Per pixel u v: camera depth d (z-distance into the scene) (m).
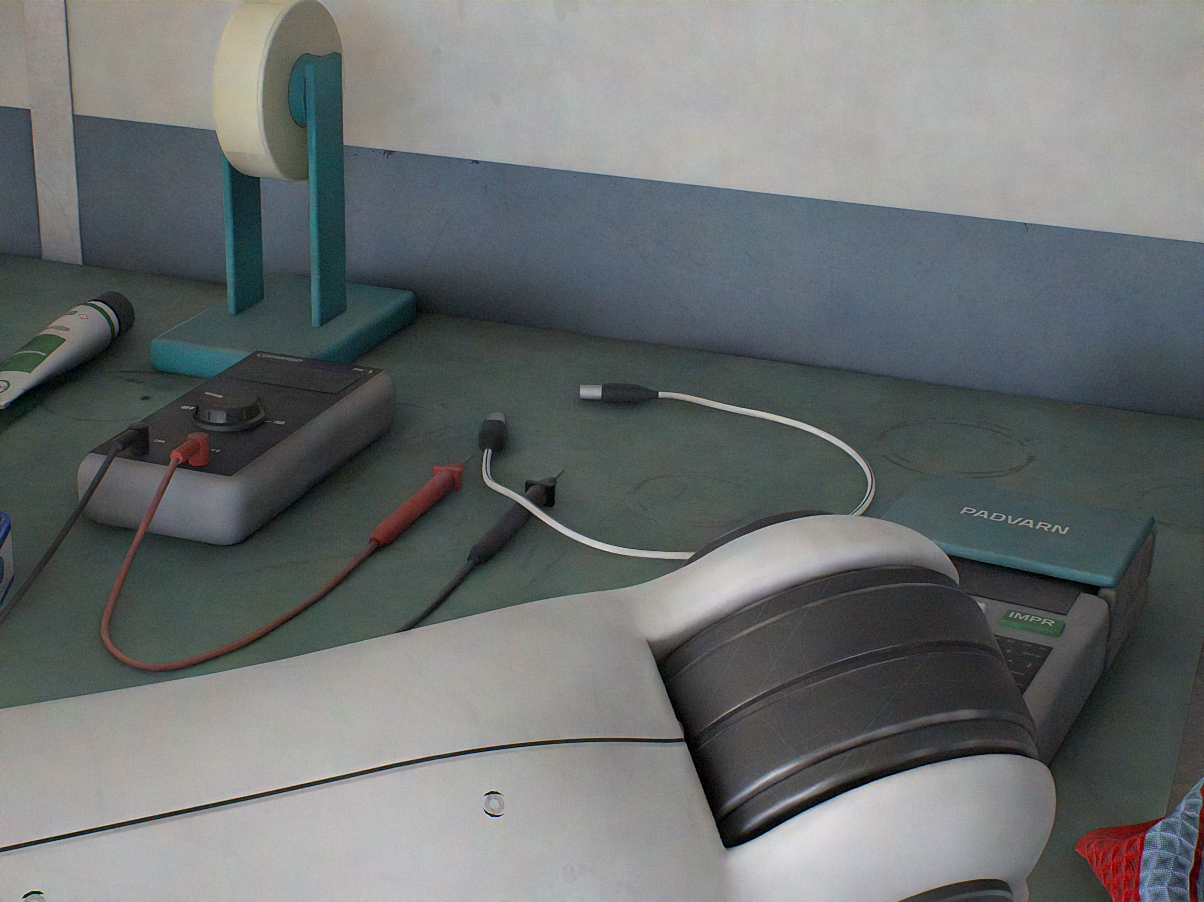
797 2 1.180
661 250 1.258
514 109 1.261
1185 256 1.153
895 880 0.343
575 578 0.959
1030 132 1.160
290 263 1.349
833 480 1.078
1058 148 1.157
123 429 1.118
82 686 0.850
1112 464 1.109
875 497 1.058
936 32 1.159
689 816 0.345
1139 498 1.066
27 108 1.379
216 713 0.327
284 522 1.009
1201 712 0.852
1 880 0.301
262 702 0.330
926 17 1.158
